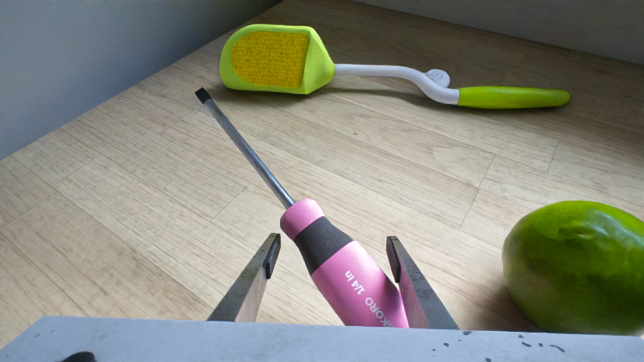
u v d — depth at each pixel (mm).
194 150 309
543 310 164
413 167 286
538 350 72
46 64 338
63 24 336
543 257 162
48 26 327
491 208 256
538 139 303
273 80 339
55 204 273
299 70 330
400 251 166
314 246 172
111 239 249
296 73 332
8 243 250
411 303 134
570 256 155
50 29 330
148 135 325
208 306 214
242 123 332
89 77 375
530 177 275
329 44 429
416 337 75
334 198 267
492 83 362
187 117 341
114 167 298
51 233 255
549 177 274
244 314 122
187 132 326
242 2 505
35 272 234
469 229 245
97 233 253
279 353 70
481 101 321
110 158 306
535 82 360
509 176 276
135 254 240
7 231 257
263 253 162
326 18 478
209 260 235
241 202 268
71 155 310
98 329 77
